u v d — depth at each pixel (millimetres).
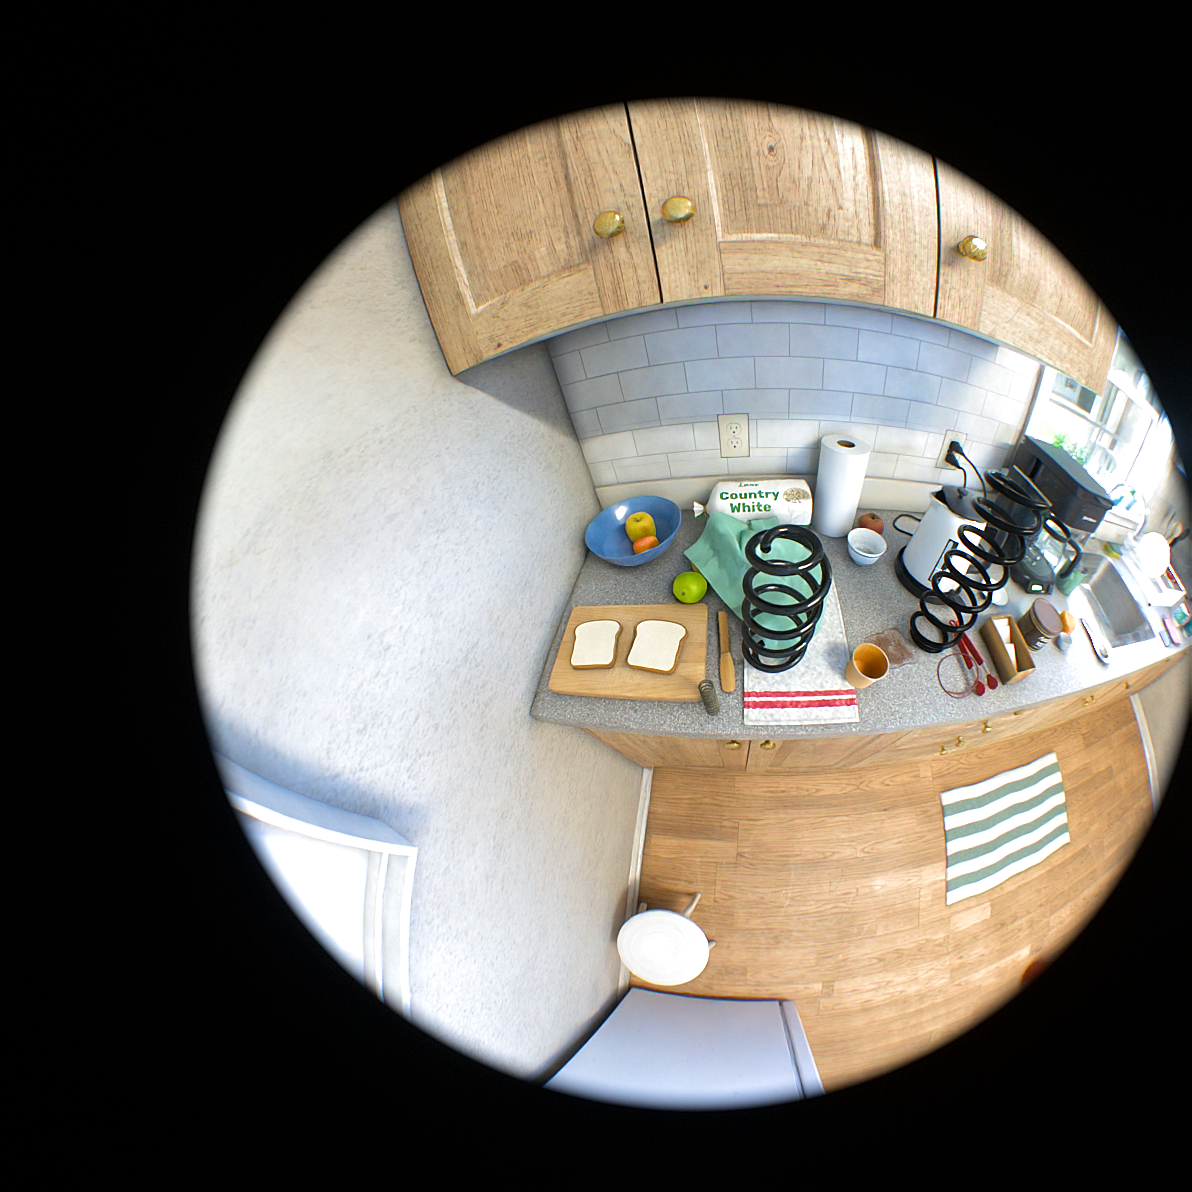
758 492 681
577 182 117
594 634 600
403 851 164
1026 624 453
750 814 1109
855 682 485
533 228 158
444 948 180
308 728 139
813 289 222
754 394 604
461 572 392
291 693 127
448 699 354
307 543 152
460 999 133
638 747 877
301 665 144
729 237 186
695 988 633
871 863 882
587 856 674
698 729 496
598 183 122
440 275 173
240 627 76
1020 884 550
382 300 137
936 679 477
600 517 781
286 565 129
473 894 288
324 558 175
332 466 167
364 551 228
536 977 313
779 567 318
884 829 959
